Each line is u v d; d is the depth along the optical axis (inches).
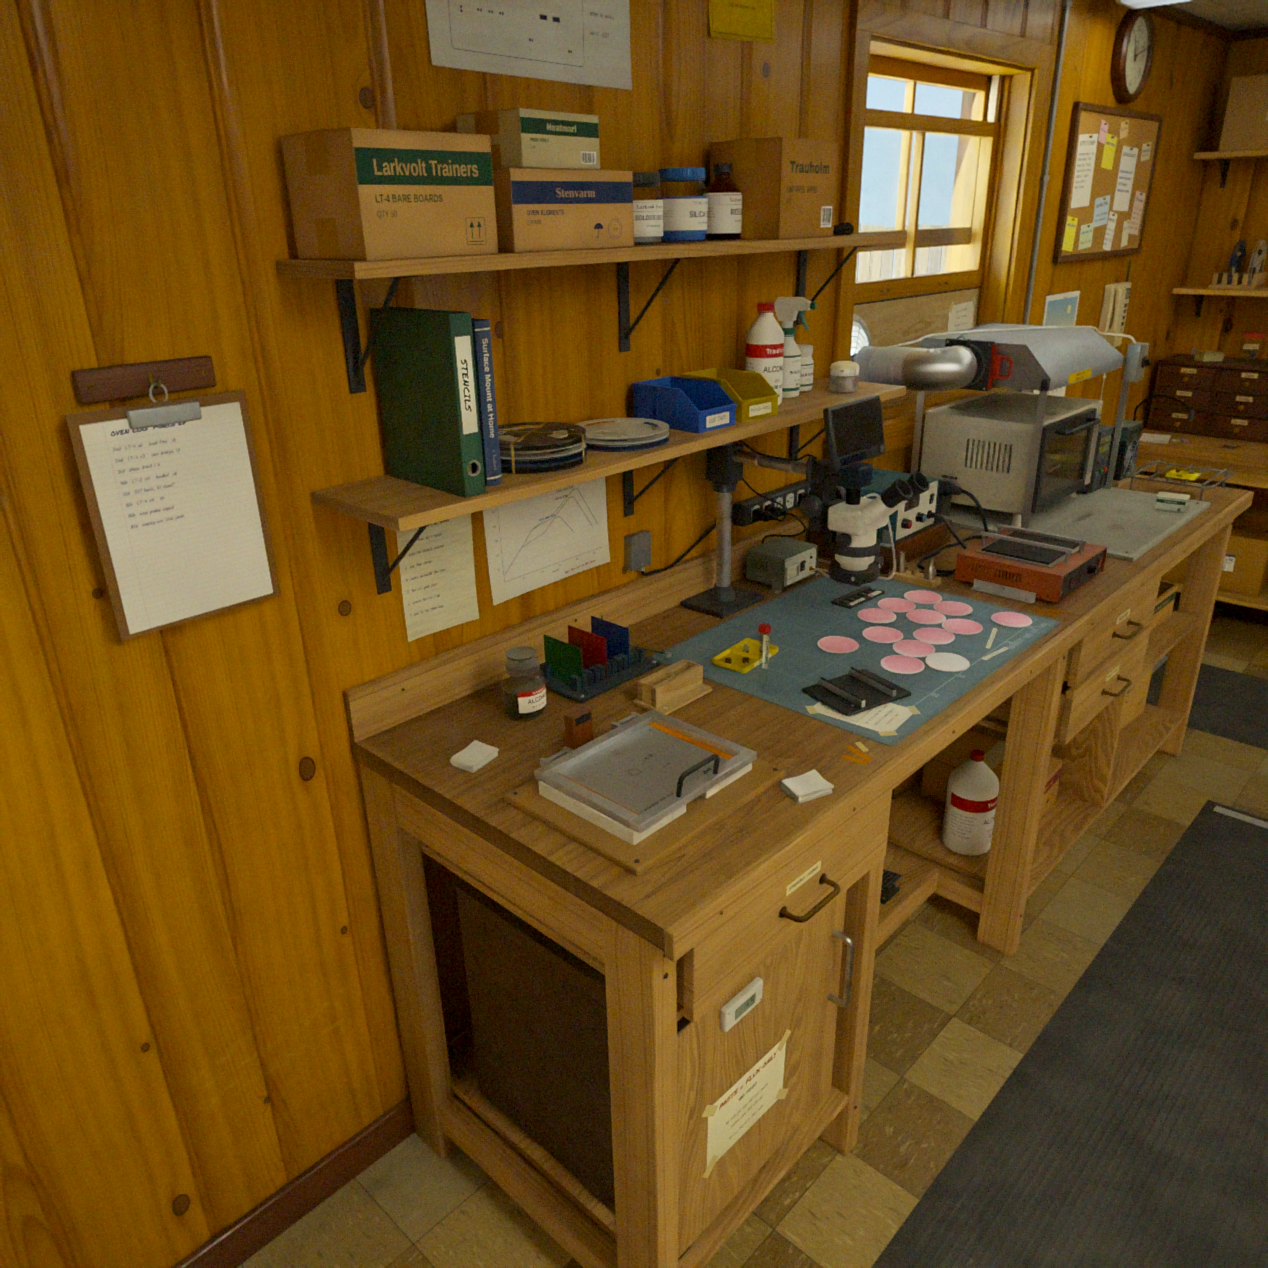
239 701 57.11
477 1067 71.09
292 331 53.74
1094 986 89.72
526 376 66.48
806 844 52.99
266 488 54.96
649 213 63.14
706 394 73.09
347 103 52.72
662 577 81.37
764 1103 63.15
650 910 47.07
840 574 72.61
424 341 53.05
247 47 48.35
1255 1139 74.65
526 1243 68.50
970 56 96.99
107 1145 58.24
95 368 46.65
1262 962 92.09
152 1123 60.11
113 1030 56.63
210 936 59.73
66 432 46.88
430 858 71.47
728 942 50.26
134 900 55.64
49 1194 56.43
